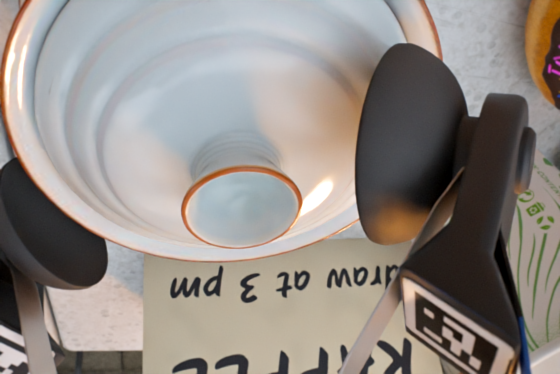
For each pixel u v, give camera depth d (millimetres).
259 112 93
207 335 226
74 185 113
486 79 196
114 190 105
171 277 237
